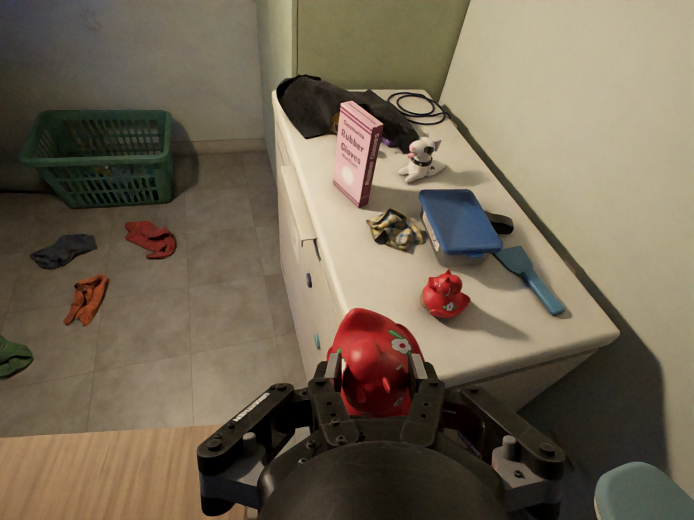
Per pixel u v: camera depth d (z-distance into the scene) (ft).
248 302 5.410
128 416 4.244
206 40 5.960
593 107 2.745
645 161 2.458
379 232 2.670
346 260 2.469
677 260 2.364
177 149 7.150
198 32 5.847
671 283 2.417
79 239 5.577
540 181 3.317
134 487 1.772
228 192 6.814
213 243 6.011
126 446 1.873
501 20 3.476
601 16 2.592
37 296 5.008
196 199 6.585
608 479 1.700
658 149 2.374
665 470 2.634
